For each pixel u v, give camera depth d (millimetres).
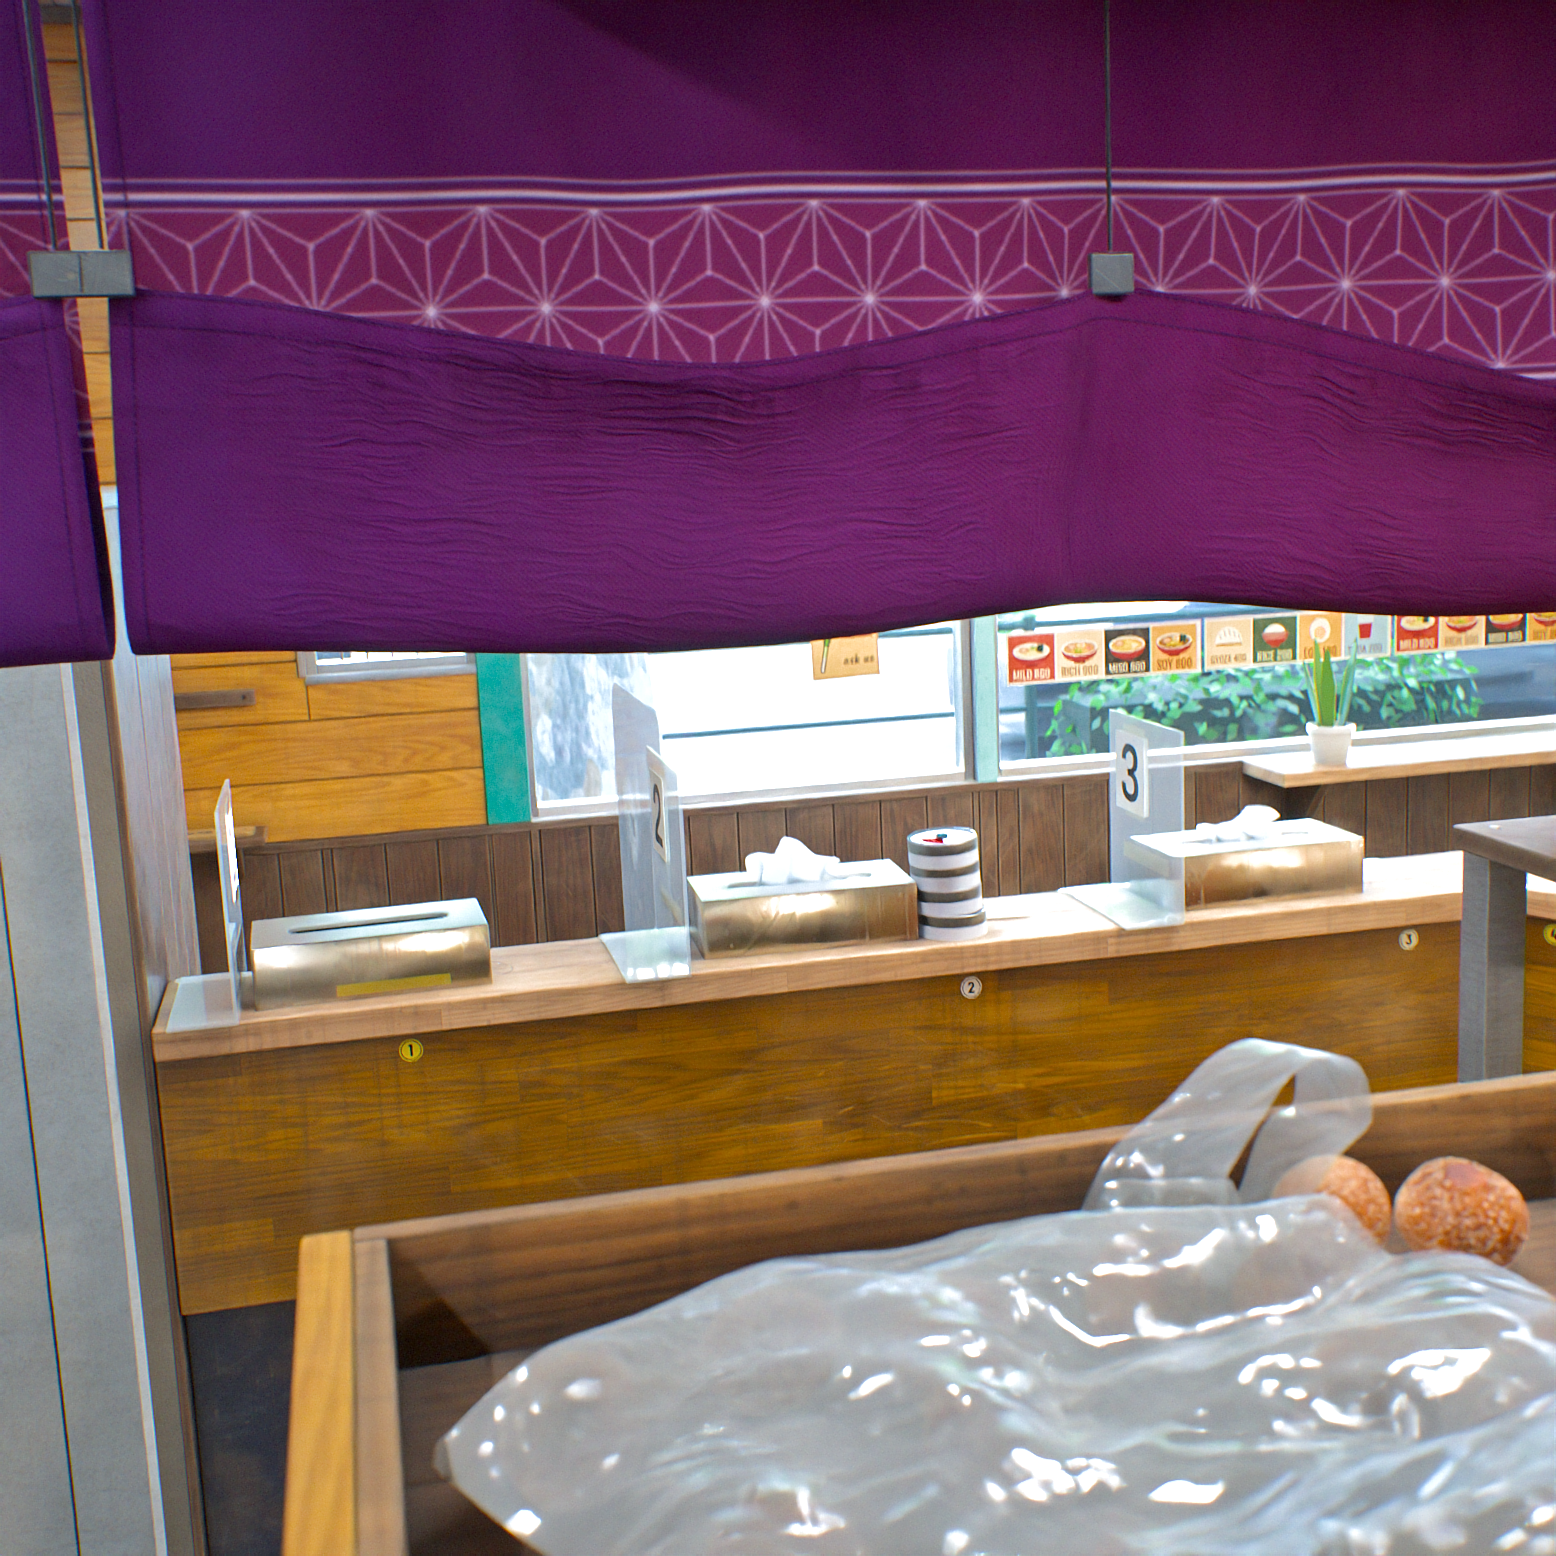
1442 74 1284
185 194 1115
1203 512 1250
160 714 2276
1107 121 1185
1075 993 2171
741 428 1162
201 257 1124
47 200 1061
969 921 2129
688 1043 2074
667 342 1194
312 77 1106
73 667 1869
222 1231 1992
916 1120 2152
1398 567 1277
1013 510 1202
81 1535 2552
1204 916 2188
